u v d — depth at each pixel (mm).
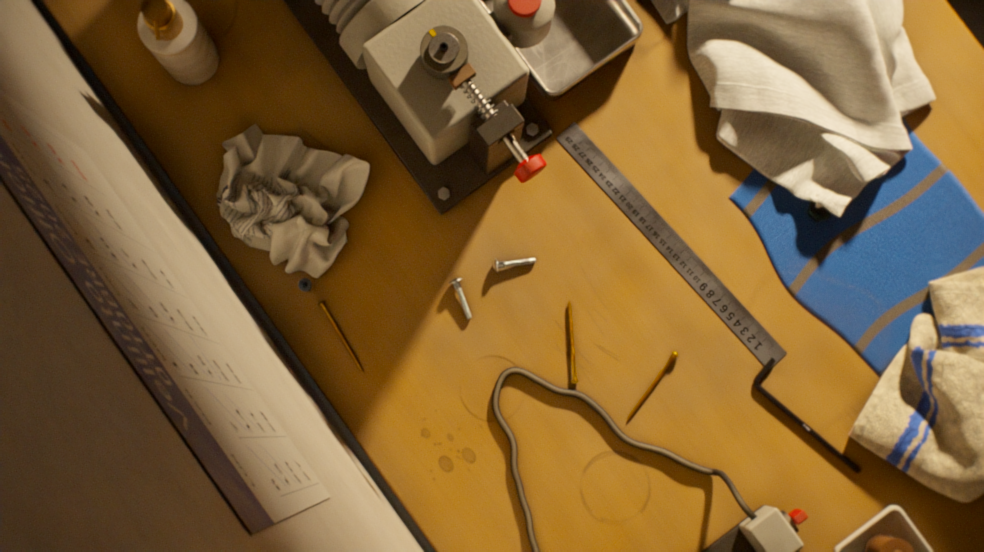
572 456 1635
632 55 1676
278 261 1644
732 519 1629
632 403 1640
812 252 1654
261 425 1044
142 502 566
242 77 1674
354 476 1466
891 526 1625
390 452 1636
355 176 1640
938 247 1655
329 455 1374
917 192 1660
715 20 1667
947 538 1626
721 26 1668
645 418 1639
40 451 482
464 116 1518
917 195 1660
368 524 1284
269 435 1048
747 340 1645
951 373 1600
